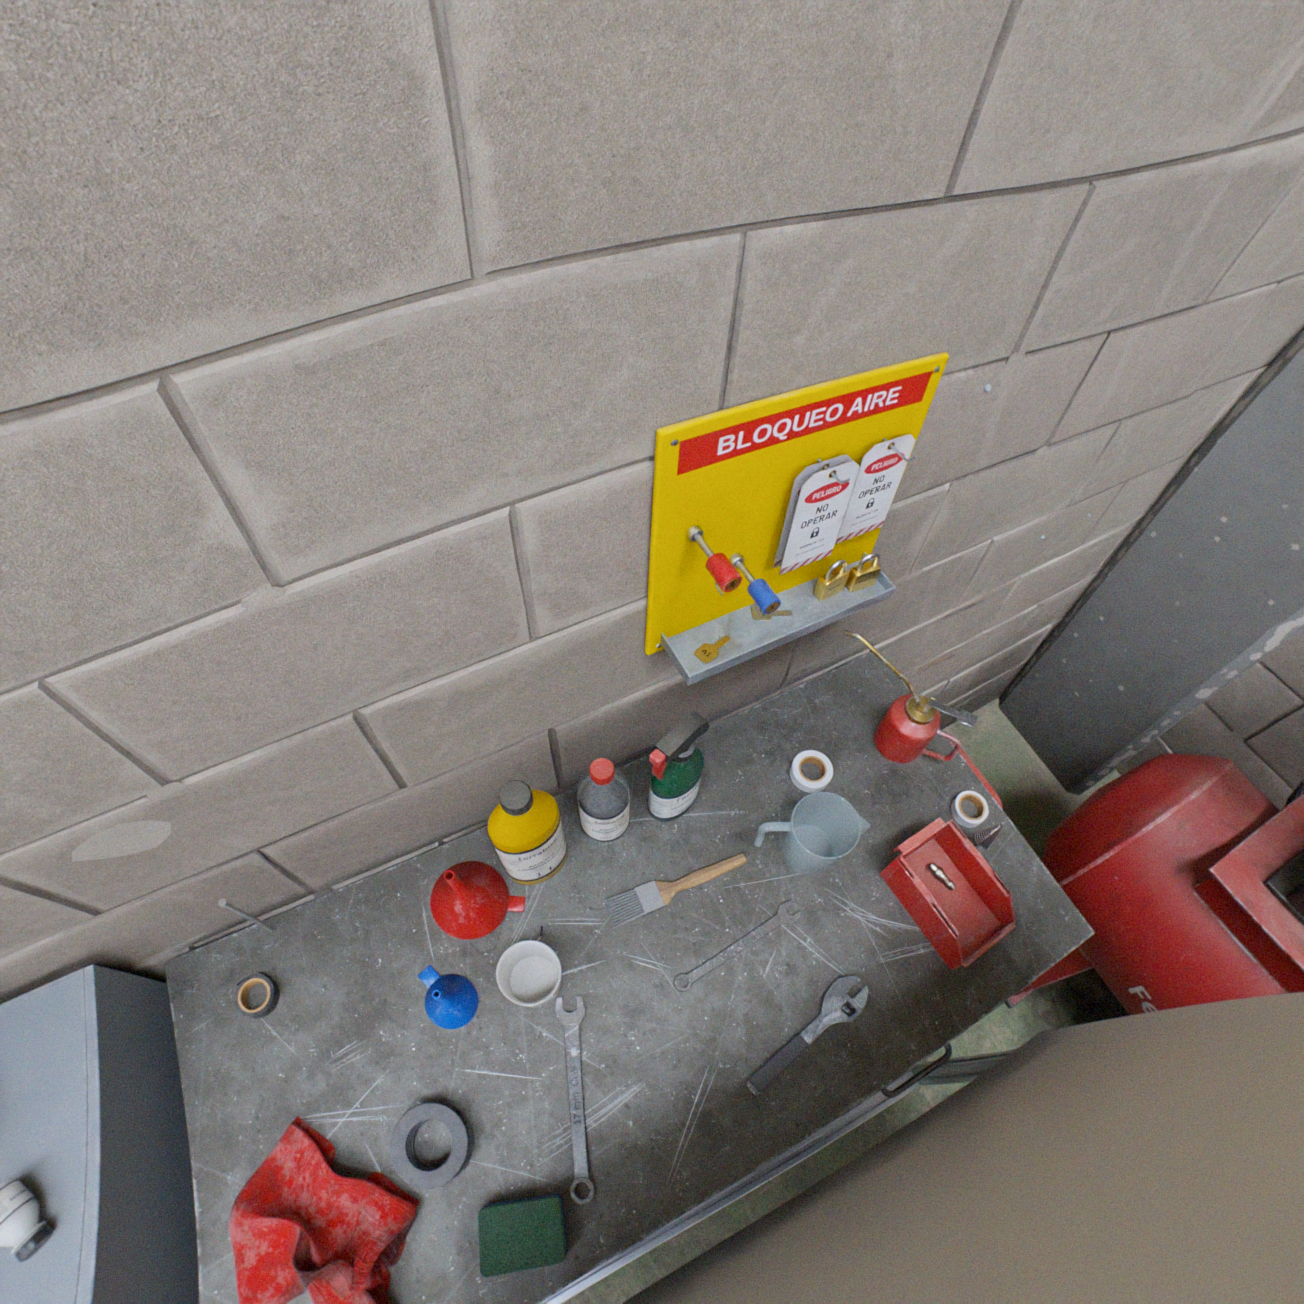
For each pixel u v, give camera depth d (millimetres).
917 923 937
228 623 527
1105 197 613
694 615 844
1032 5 433
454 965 892
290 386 410
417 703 733
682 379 564
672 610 812
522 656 759
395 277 392
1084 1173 502
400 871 960
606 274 456
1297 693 1462
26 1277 629
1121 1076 638
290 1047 819
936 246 569
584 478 610
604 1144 778
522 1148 771
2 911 653
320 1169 726
